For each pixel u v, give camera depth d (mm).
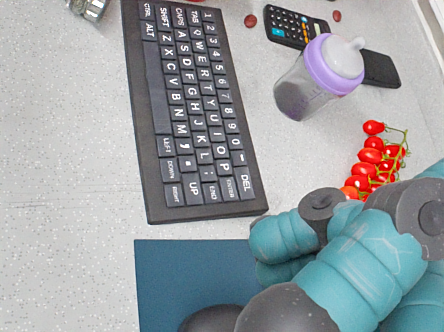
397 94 807
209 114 505
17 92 392
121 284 374
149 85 478
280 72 642
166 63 504
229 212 465
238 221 483
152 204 422
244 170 495
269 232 129
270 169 546
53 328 322
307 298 82
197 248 434
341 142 652
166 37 521
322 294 83
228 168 485
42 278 335
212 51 551
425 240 92
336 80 544
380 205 98
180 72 512
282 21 681
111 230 392
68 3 457
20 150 371
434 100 813
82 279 355
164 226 427
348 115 692
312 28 716
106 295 361
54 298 333
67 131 408
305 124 623
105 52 476
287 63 661
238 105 540
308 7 765
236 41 616
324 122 650
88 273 360
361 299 83
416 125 797
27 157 372
